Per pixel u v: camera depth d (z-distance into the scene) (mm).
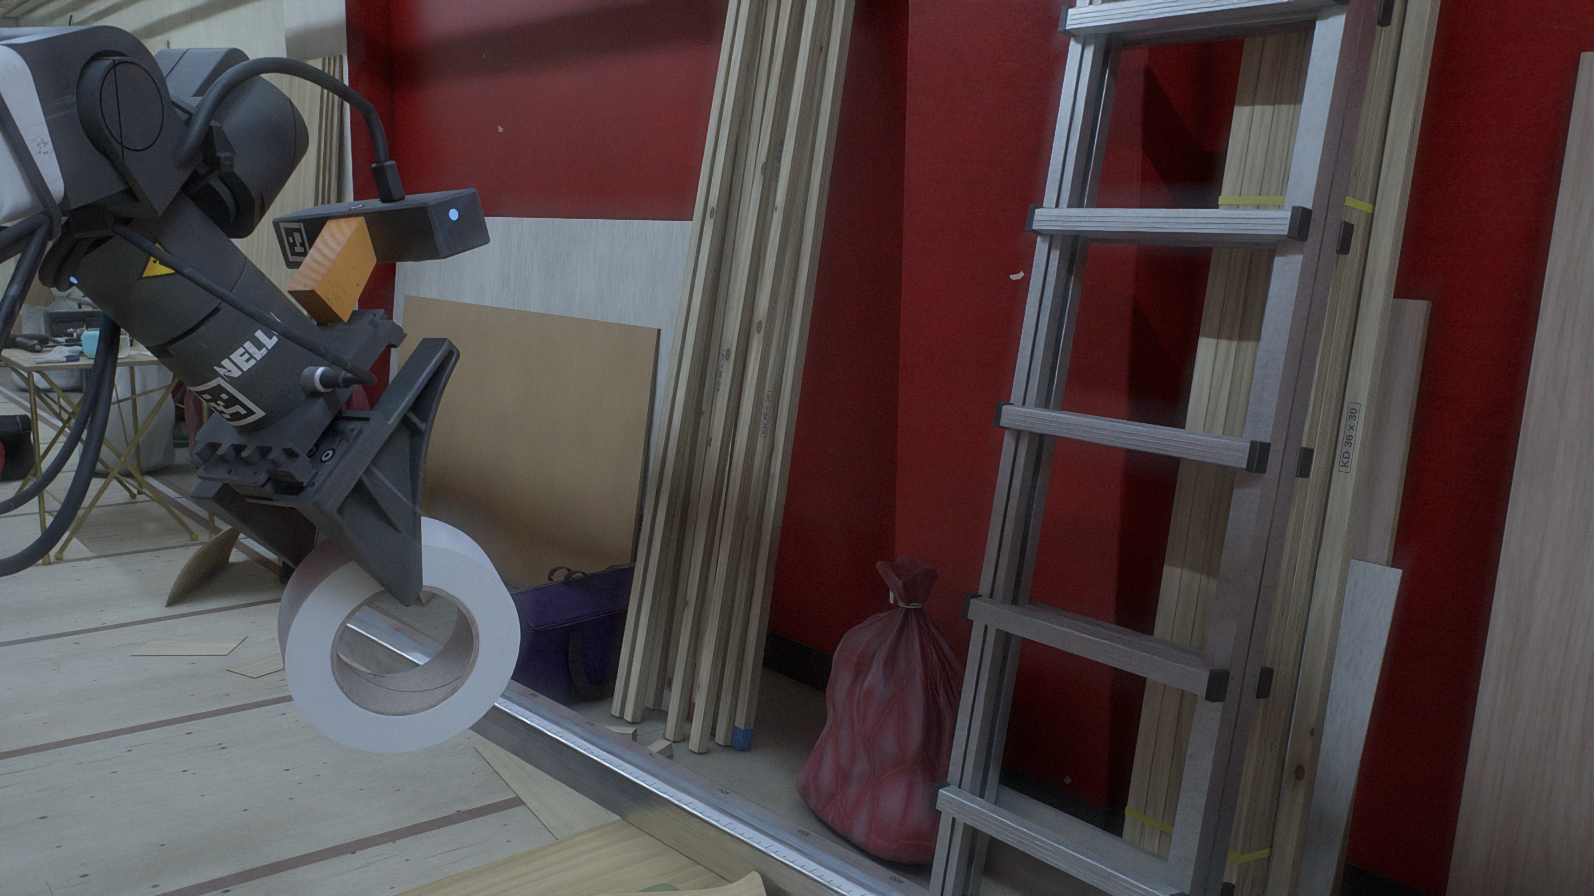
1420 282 2232
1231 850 2136
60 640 3919
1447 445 2223
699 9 3727
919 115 2847
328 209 658
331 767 3055
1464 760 2252
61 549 4814
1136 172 2433
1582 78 1988
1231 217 1989
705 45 3721
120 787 2934
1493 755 2044
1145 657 2041
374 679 684
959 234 2790
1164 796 2236
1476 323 2168
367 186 5385
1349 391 2099
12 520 5400
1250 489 1963
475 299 4896
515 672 3353
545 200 4508
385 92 5376
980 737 2335
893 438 3277
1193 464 2225
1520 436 2033
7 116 448
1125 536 2553
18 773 2999
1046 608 2339
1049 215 2257
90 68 484
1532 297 2097
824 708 3468
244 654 3820
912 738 2572
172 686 3557
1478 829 2056
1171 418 2589
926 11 2802
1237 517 1981
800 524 3597
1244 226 1973
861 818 2650
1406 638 2311
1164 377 2557
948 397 2861
